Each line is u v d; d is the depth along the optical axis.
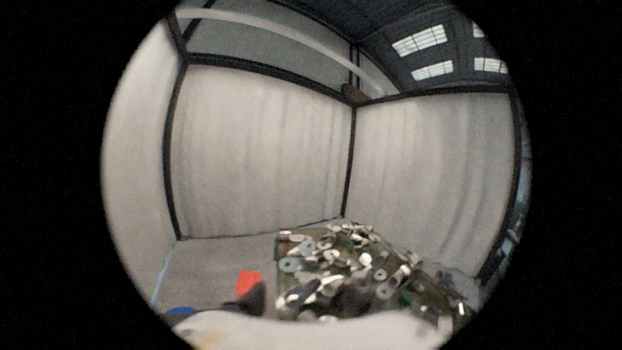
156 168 0.303
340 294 0.110
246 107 0.576
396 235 0.677
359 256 0.182
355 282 0.107
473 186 0.336
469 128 0.341
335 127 0.934
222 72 0.456
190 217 0.462
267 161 0.687
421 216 0.562
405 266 0.128
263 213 0.716
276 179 0.727
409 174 0.639
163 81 0.223
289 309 0.085
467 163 0.363
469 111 0.326
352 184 1.011
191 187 0.461
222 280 0.309
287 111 0.712
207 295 0.218
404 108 0.654
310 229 0.264
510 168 0.159
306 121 0.784
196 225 0.480
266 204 0.712
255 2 1.451
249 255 0.495
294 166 0.787
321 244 0.213
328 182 0.977
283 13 1.981
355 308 0.058
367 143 0.911
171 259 0.266
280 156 0.730
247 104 0.576
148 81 0.142
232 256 0.454
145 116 0.187
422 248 0.517
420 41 2.520
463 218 0.361
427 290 0.088
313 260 0.148
